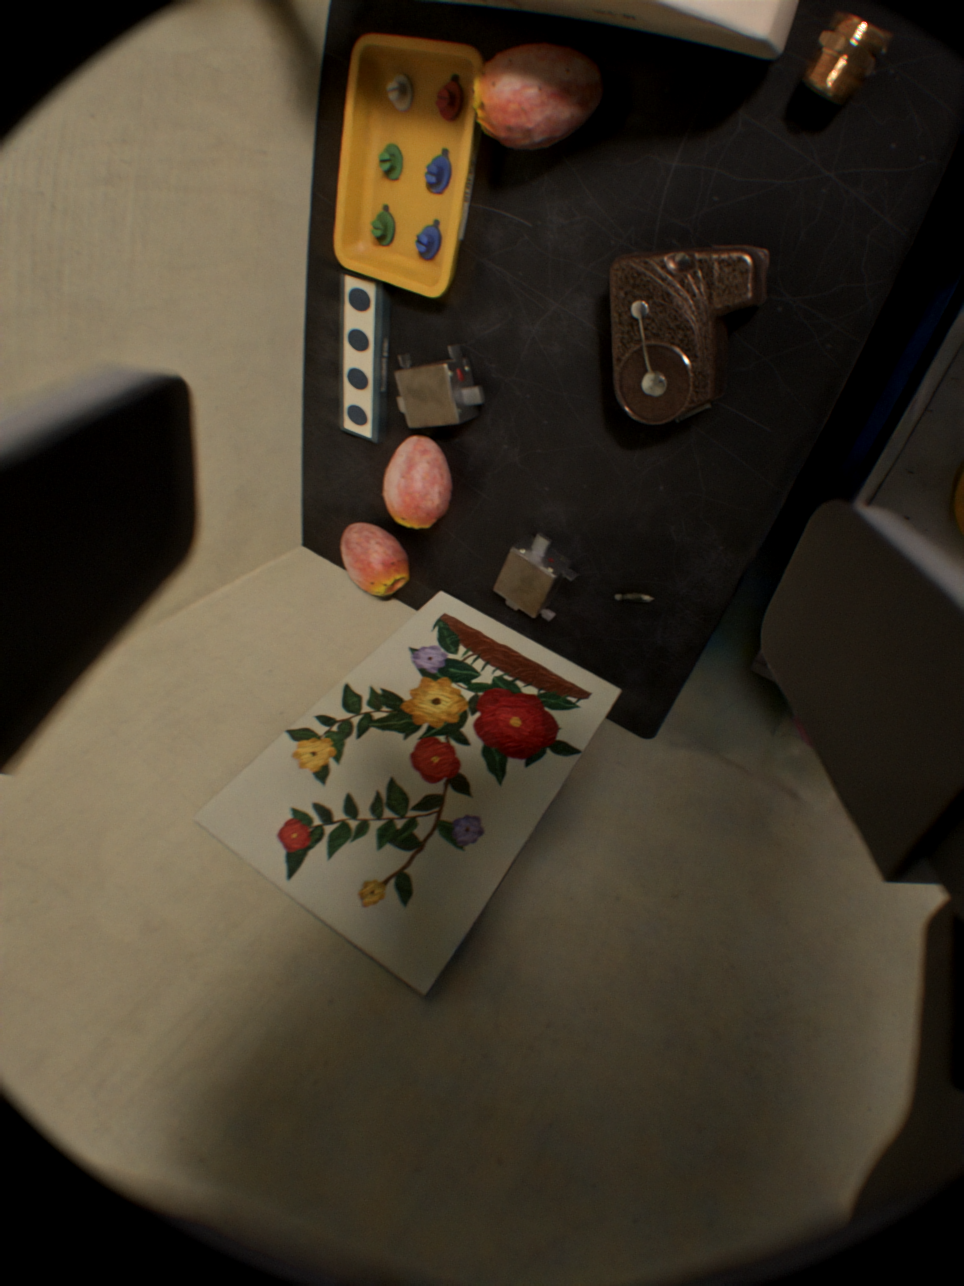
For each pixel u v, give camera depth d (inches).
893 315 37.36
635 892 17.76
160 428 2.27
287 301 19.55
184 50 12.30
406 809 17.32
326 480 23.84
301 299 20.02
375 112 15.63
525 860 17.78
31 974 12.29
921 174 11.21
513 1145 12.28
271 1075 12.27
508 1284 10.09
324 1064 12.71
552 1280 10.29
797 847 20.24
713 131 12.63
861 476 43.15
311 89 16.02
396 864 16.20
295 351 20.96
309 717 18.85
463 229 16.28
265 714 19.57
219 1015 12.91
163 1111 11.13
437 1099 12.69
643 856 18.75
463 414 18.43
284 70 14.95
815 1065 14.80
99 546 1.99
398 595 25.04
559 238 15.42
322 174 17.57
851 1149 13.21
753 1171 12.60
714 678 26.10
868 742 2.22
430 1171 11.57
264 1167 10.88
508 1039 14.01
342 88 15.91
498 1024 14.23
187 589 21.81
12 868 13.93
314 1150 11.37
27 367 13.40
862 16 10.05
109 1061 11.52
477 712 19.99
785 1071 14.57
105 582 2.07
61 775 16.20
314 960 14.38
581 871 17.91
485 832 17.23
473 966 15.17
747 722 24.45
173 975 13.27
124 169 12.94
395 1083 12.75
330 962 14.44
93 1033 11.83
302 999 13.64
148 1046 12.00
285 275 18.93
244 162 15.61
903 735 2.05
